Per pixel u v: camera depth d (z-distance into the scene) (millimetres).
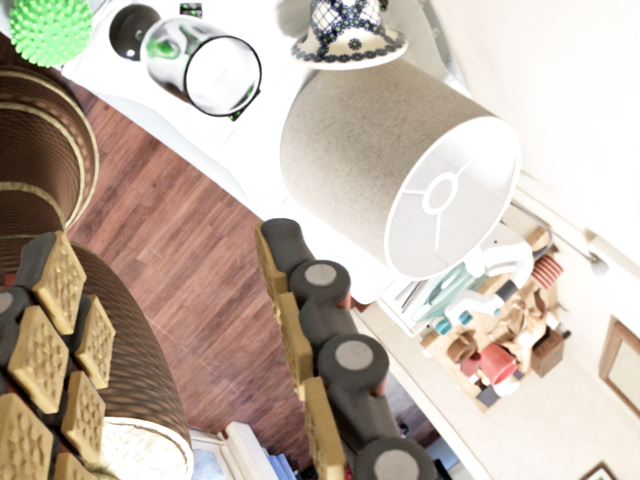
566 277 1036
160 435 449
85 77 387
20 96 916
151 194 1453
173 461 496
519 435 1652
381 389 88
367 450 75
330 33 360
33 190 805
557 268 925
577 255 877
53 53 314
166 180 1435
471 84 697
